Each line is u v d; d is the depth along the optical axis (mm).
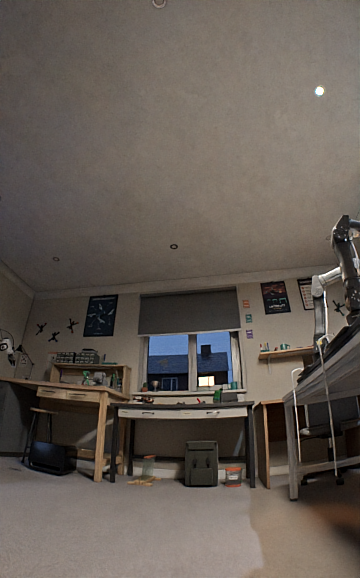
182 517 1079
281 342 2823
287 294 3127
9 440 2266
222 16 1073
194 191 2274
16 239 2827
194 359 3083
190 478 1865
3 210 2427
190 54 1297
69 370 3137
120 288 3661
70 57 1281
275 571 466
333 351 761
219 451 2327
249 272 3310
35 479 1541
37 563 463
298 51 1192
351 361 624
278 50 1212
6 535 584
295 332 2846
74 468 2048
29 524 740
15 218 2536
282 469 2070
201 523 979
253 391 2601
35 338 3523
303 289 3106
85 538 725
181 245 2910
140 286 3608
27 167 2011
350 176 1970
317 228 2576
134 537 794
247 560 567
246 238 2777
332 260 3037
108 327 3389
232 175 2107
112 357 3150
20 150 1859
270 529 812
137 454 2455
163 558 617
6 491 1087
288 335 2847
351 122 1545
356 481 1242
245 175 2098
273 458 2165
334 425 1516
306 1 905
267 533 774
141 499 1422
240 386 2820
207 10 1048
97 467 1895
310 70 1285
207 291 3345
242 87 1464
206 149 1910
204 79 1438
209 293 3358
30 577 379
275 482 1749
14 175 2070
